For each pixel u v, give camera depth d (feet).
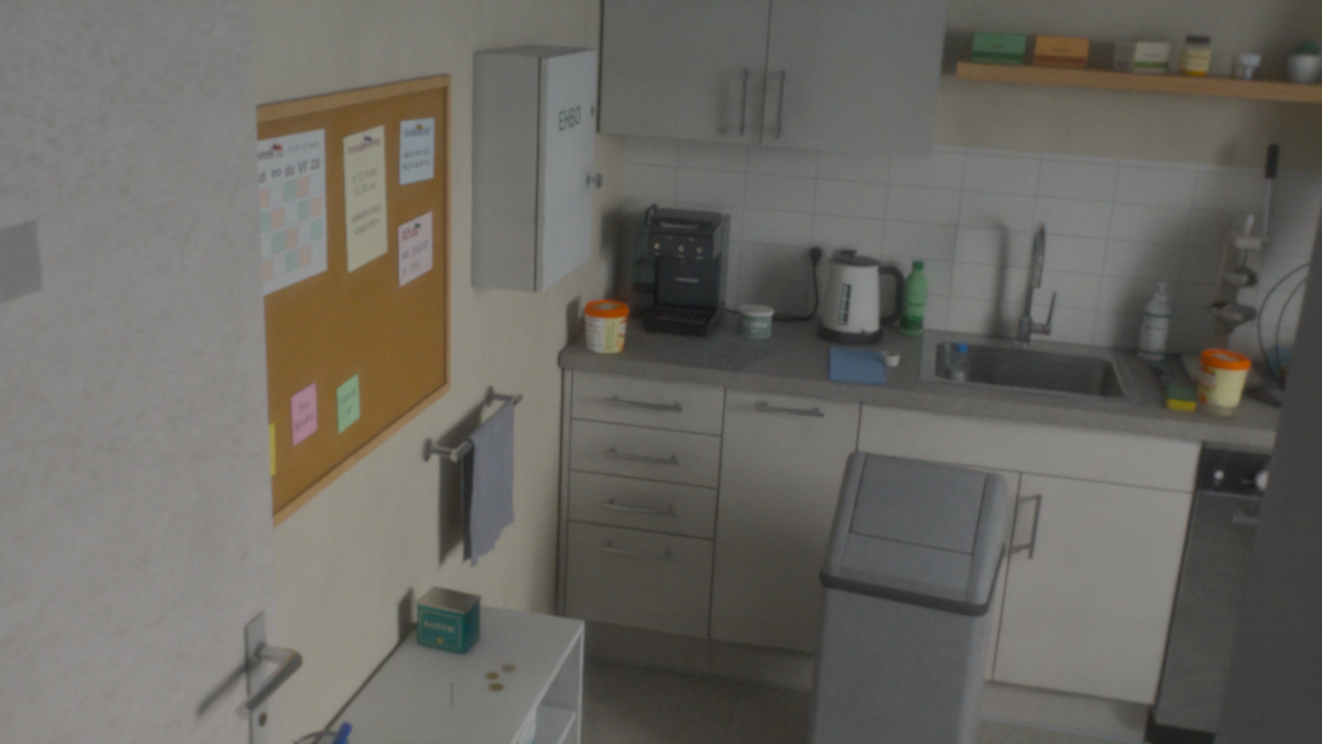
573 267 9.317
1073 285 11.917
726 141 11.166
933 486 9.335
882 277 12.270
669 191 12.478
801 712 11.396
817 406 10.747
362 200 6.843
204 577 4.780
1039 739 11.174
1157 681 10.777
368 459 7.401
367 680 7.742
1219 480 10.162
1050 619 10.827
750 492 11.085
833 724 9.585
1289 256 11.454
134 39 4.023
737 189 12.333
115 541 4.215
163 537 4.486
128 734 4.409
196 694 4.816
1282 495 2.663
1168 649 10.657
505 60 8.264
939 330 12.320
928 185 11.946
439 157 7.830
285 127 5.970
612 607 11.674
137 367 4.228
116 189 4.017
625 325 11.065
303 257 6.274
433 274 7.942
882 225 12.136
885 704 9.400
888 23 10.619
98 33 3.851
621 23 11.079
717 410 10.943
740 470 11.049
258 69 5.765
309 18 6.166
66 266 3.826
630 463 11.248
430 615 8.005
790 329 12.052
